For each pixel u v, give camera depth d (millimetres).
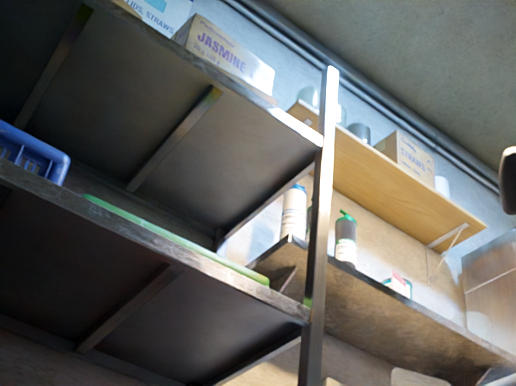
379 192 2210
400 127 2711
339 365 1854
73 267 1151
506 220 2930
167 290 1184
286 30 2454
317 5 2482
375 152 2068
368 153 2070
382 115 2662
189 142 1516
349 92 2582
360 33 2563
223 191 1643
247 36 2317
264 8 2472
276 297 1149
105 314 1266
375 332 1842
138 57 1336
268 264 1624
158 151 1507
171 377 1475
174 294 1193
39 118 1497
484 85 2708
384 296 1693
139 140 1525
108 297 1222
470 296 2318
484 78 2681
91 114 1473
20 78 1407
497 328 2152
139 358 1413
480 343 1850
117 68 1363
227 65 1586
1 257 1145
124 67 1360
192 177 1611
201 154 1544
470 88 2726
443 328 1793
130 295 1184
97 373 1391
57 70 1344
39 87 1384
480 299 2272
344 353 1889
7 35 1321
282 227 1717
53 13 1270
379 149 2314
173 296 1199
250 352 1347
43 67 1378
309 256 1284
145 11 2028
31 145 1032
